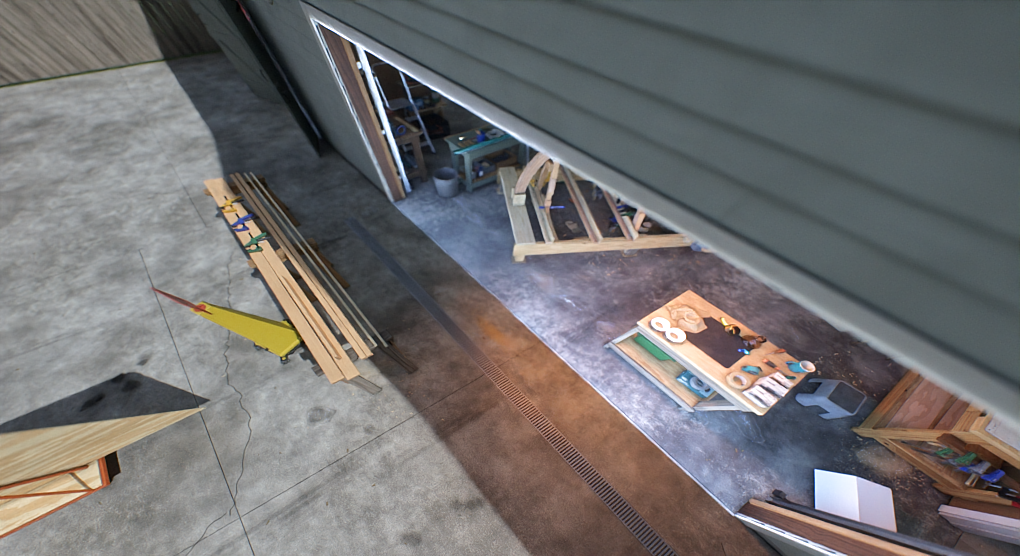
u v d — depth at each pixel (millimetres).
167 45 6211
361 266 3403
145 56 6179
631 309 3142
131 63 6160
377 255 3495
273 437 2425
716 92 708
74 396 2577
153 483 2242
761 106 666
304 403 2574
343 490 2236
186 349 2826
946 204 558
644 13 710
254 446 2388
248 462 2326
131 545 2046
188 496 2202
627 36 775
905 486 2303
